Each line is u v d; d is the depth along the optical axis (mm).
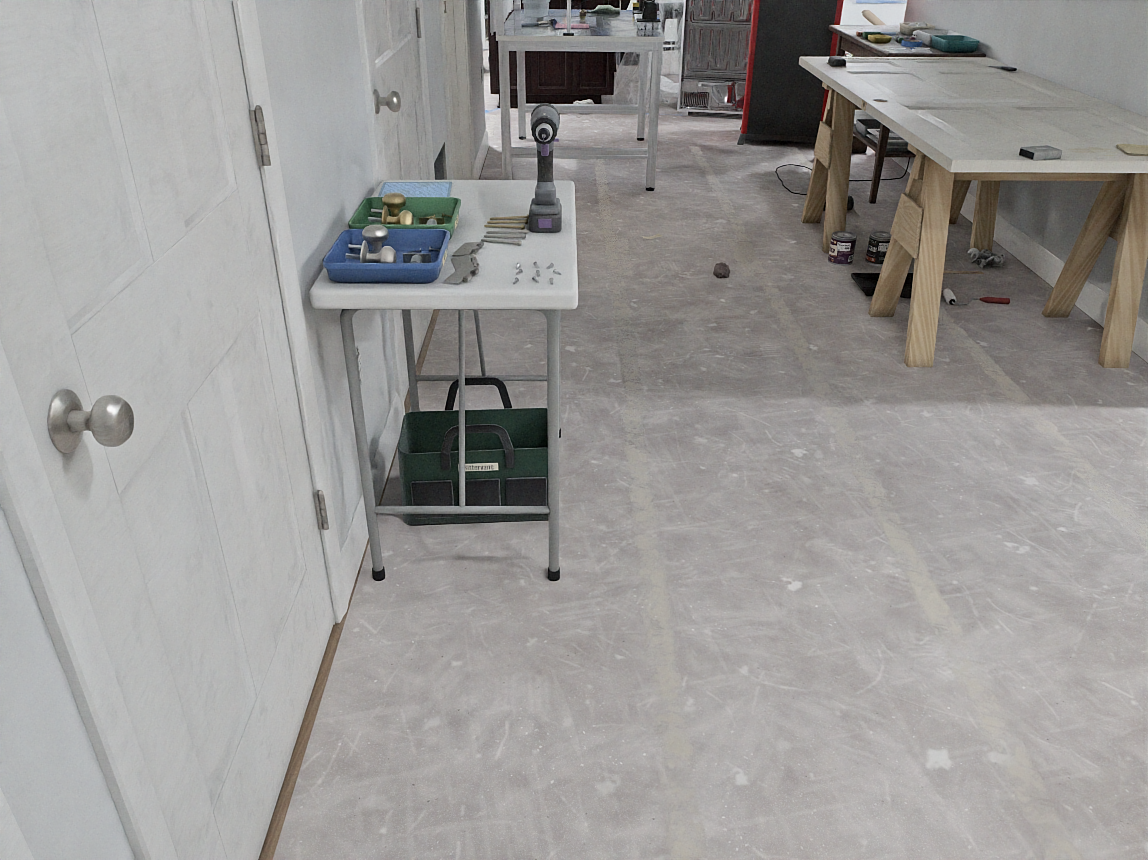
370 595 2141
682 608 2107
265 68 1567
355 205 2244
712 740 1776
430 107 3494
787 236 4435
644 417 2881
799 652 1986
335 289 1756
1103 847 1581
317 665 1907
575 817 1626
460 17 4649
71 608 924
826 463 2652
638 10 5407
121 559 1061
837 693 1884
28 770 877
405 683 1902
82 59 981
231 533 1412
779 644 2007
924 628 2053
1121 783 1695
